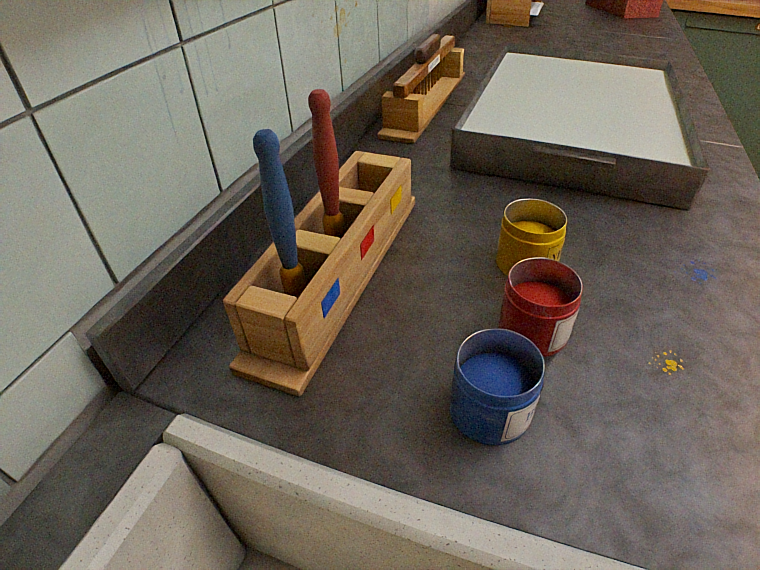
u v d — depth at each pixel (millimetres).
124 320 361
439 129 756
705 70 1789
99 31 312
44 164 298
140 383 393
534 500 311
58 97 300
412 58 878
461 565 289
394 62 809
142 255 400
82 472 331
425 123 753
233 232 476
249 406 375
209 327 441
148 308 384
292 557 433
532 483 320
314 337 381
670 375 384
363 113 720
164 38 367
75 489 321
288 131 581
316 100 365
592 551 284
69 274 334
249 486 334
